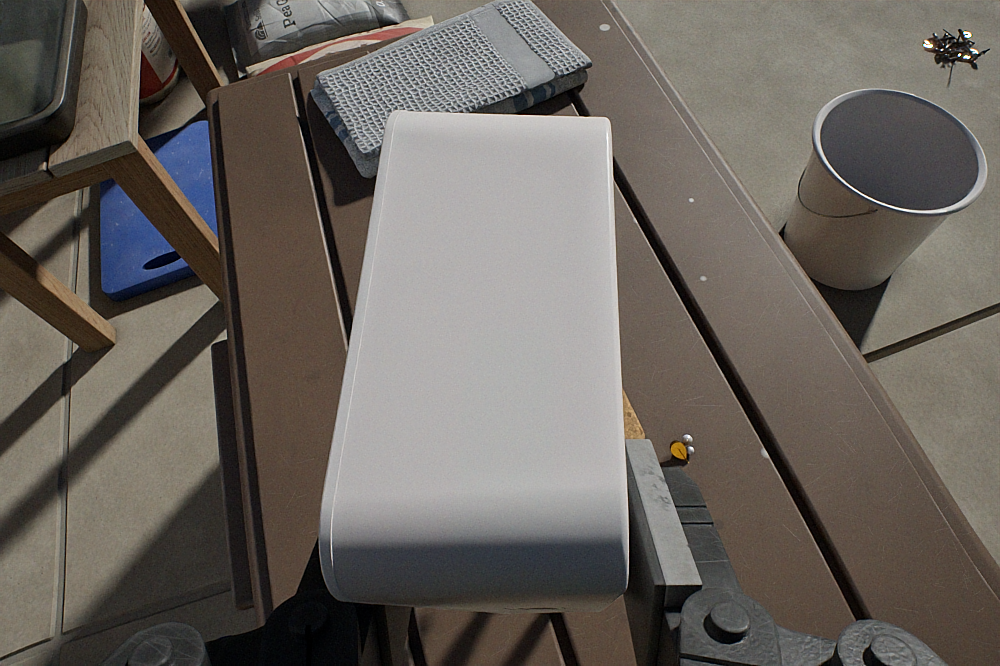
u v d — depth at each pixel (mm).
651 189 589
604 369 71
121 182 915
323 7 1581
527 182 84
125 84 894
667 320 517
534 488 66
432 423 70
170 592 970
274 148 656
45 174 826
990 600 395
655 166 603
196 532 1016
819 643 80
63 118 821
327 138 657
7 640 952
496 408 70
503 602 90
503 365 73
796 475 447
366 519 66
